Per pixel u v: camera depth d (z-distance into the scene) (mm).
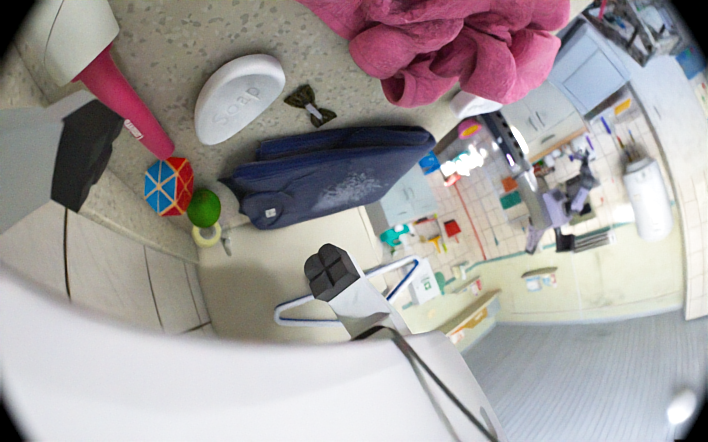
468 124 2169
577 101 527
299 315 470
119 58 61
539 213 1251
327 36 135
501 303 2660
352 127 278
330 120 253
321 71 172
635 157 772
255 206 319
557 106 1175
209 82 123
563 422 676
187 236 381
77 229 92
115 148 123
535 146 1518
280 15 103
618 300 1089
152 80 96
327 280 84
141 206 208
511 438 860
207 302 410
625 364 607
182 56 96
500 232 2488
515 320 2454
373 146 282
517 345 1974
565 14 73
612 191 1088
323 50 149
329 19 115
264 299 455
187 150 190
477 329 2657
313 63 160
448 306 2593
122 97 73
